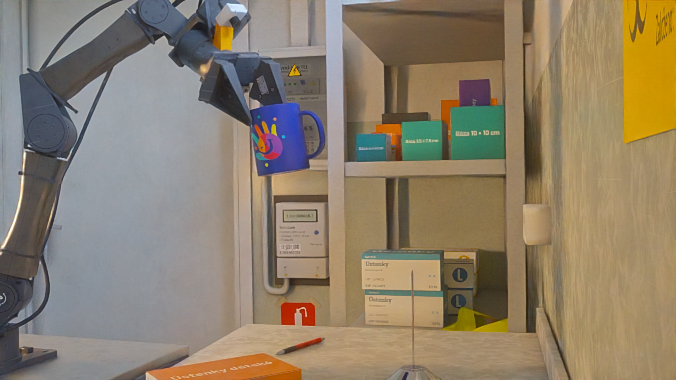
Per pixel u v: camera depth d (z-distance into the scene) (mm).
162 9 1106
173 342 2627
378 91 2303
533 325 1819
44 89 1075
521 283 1390
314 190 2357
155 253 2639
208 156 2585
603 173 583
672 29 343
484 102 1604
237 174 2406
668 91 353
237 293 2412
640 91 421
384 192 2303
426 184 2272
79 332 2717
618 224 514
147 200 2644
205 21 1131
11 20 2651
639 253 438
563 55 918
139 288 2656
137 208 2654
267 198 2369
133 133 2653
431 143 1475
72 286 2721
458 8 1513
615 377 535
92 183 2695
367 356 1195
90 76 1106
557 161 1029
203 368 806
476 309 1840
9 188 2629
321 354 1214
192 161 2600
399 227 2293
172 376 774
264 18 2389
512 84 1389
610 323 556
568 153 869
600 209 603
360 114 2318
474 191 2237
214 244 2585
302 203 2302
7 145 2621
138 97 2647
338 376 1074
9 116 2634
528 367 1110
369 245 2317
